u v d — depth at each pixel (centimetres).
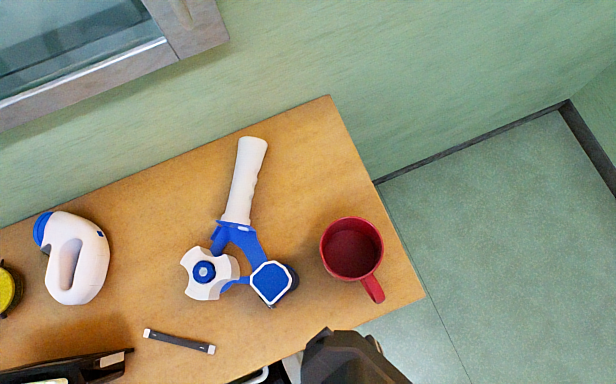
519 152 142.2
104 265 56.5
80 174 56.7
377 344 33.2
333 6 45.2
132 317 56.9
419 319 130.1
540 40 79.1
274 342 55.0
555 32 78.4
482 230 136.1
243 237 58.6
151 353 55.5
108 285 58.3
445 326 129.1
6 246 60.7
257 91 55.5
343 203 59.3
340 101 69.0
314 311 55.7
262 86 54.8
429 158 136.5
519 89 104.9
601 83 123.7
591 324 126.7
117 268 58.8
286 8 42.5
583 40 89.2
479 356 126.2
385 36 55.4
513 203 137.8
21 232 61.1
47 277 53.1
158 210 60.7
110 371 50.9
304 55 51.9
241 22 41.7
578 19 76.9
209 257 53.1
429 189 140.7
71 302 53.2
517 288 130.7
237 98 55.1
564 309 128.3
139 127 51.9
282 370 114.9
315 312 55.7
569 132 143.0
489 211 137.6
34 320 57.6
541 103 129.6
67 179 56.5
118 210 61.1
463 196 139.4
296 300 56.2
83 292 53.5
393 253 57.1
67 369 44.8
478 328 128.3
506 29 68.4
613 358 123.9
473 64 77.0
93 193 62.0
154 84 45.3
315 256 57.6
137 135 53.5
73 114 44.4
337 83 62.6
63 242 54.3
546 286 130.3
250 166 57.4
